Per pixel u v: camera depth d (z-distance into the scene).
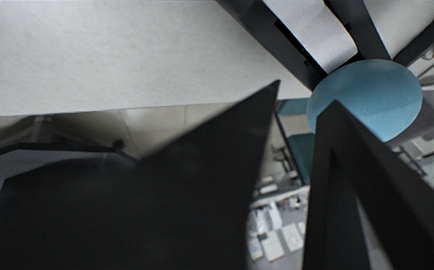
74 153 0.197
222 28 0.130
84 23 0.104
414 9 0.167
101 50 0.120
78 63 0.123
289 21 0.087
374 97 0.086
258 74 0.183
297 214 6.260
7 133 1.037
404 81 0.088
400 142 1.219
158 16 0.112
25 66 0.115
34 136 0.817
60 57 0.117
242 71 0.173
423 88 0.350
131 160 0.251
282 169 4.340
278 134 2.259
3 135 1.041
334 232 0.050
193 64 0.150
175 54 0.138
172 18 0.115
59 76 0.127
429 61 0.250
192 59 0.146
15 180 0.198
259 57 0.164
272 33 0.107
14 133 1.051
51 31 0.103
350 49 0.099
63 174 0.207
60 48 0.112
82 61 0.123
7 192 0.192
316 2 0.085
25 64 0.114
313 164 0.064
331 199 0.052
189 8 0.113
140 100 0.169
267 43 0.112
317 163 0.061
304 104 0.781
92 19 0.104
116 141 1.391
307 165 0.710
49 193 0.191
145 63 0.137
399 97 0.086
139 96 0.164
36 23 0.098
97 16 0.103
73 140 0.971
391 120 0.088
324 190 0.055
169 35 0.124
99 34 0.111
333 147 0.056
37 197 0.186
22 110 0.142
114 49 0.122
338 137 0.055
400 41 0.202
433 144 3.259
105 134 1.295
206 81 0.171
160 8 0.109
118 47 0.121
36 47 0.108
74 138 0.979
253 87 0.199
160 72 0.148
